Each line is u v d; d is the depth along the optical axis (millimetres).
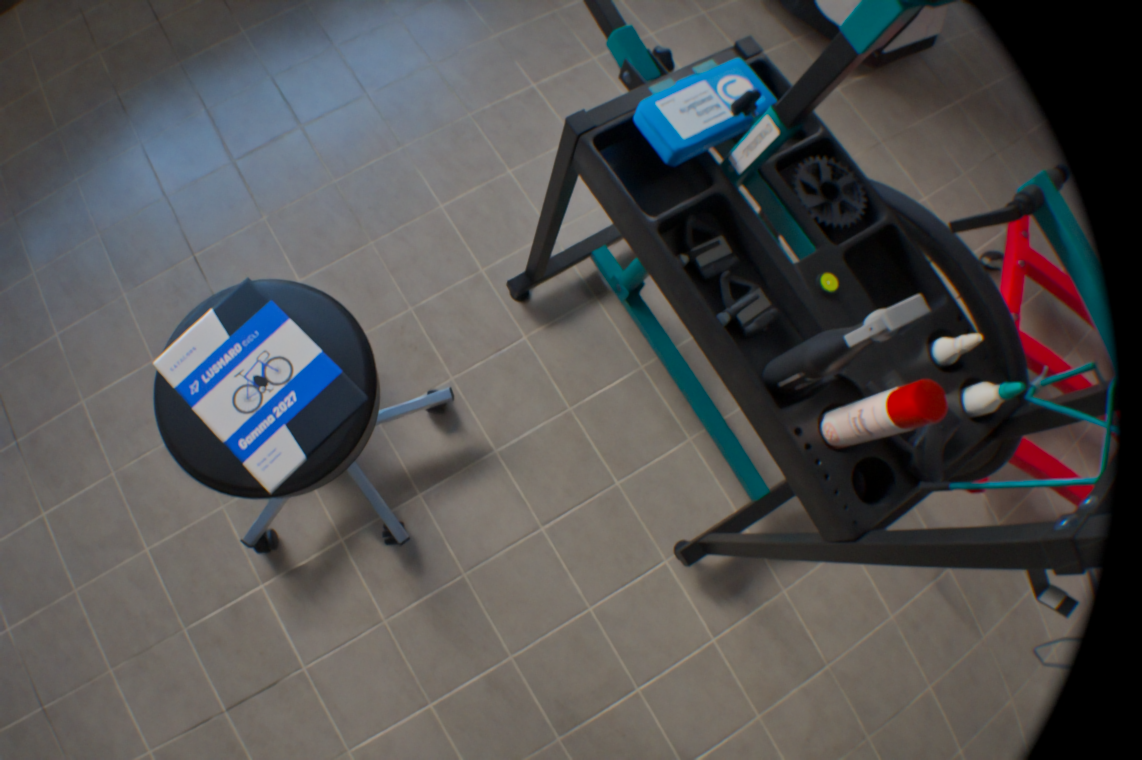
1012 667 1243
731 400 1384
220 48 1603
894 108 1558
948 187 1505
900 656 1259
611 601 1296
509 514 1335
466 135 1532
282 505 1256
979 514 1322
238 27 1618
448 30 1604
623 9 1620
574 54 1585
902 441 729
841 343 656
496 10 1619
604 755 1230
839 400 765
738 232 841
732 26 1610
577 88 1561
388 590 1304
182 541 1328
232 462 802
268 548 1286
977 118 1559
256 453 802
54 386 1404
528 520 1332
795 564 1306
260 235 1478
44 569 1315
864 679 1251
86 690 1260
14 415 1390
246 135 1539
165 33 1620
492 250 1465
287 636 1285
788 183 882
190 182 1512
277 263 1462
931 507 1328
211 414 813
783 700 1246
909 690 1243
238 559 1319
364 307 1437
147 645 1281
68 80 1593
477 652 1276
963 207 1493
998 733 1210
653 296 1438
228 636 1286
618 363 1404
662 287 867
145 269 1463
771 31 1609
